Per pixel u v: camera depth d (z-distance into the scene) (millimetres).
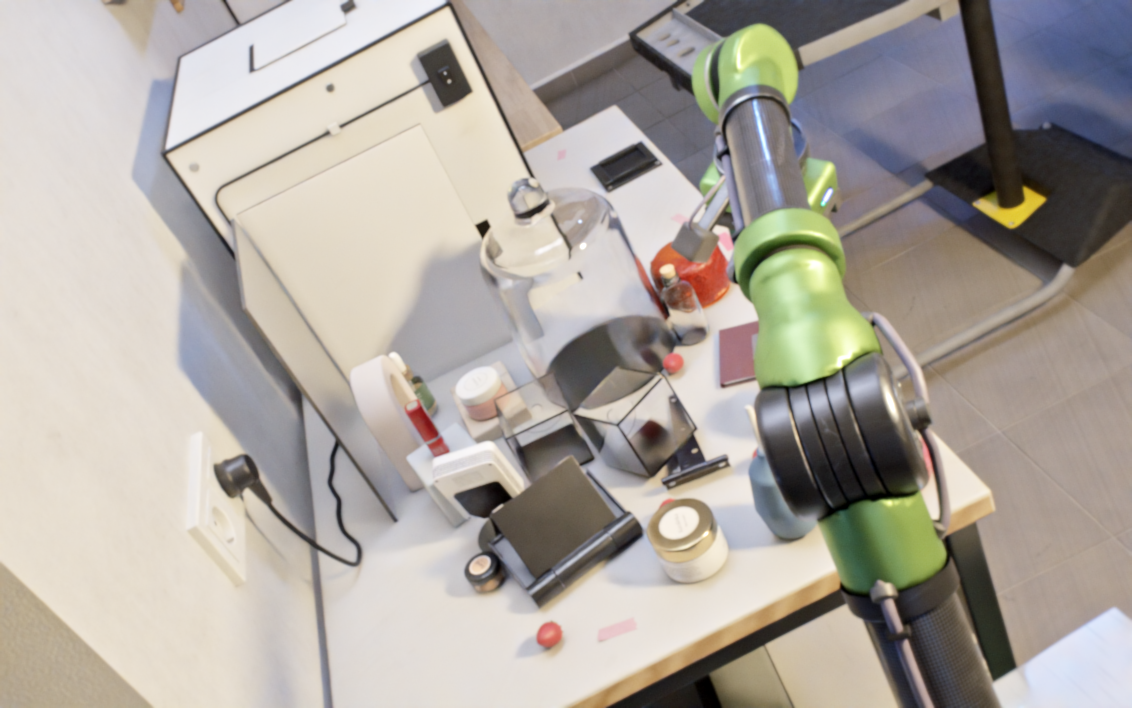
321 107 1309
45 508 776
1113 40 2808
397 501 1279
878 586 558
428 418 1161
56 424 852
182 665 854
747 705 1373
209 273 1472
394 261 1346
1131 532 1743
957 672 567
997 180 2270
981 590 1033
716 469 1101
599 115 1865
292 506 1314
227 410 1259
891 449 536
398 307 1380
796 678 1559
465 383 1296
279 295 1287
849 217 2687
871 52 3280
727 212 878
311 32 1419
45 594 723
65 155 1171
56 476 812
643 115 3588
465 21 2591
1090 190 2178
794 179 665
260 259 1294
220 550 1006
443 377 1441
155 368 1110
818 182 828
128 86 1557
